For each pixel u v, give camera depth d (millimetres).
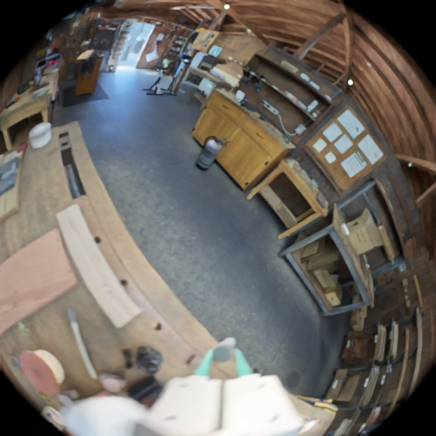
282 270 1851
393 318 1366
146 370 178
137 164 1536
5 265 114
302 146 1636
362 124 1038
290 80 1290
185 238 1425
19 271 142
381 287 2279
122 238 339
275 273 1767
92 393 118
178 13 1568
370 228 1102
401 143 1556
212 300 1261
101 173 1266
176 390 86
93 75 1315
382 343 1106
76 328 185
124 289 290
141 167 1545
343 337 1901
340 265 1988
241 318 1295
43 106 380
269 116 1745
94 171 368
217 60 3643
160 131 2005
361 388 741
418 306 892
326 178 1684
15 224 172
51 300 180
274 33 1807
